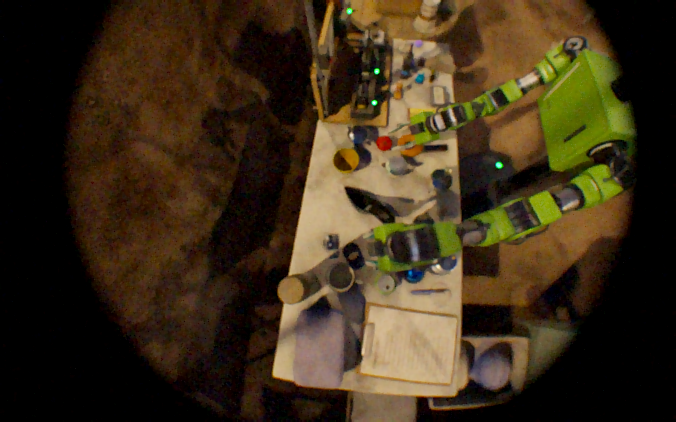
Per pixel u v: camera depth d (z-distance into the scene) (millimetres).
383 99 1121
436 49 1263
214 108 1236
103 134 691
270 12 1631
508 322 1389
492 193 1451
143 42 801
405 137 1026
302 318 723
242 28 1449
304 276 681
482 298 1454
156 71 882
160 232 927
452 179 914
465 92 2059
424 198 958
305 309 752
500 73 2143
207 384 985
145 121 847
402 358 746
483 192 1455
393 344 763
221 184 1201
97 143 673
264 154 1493
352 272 800
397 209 943
